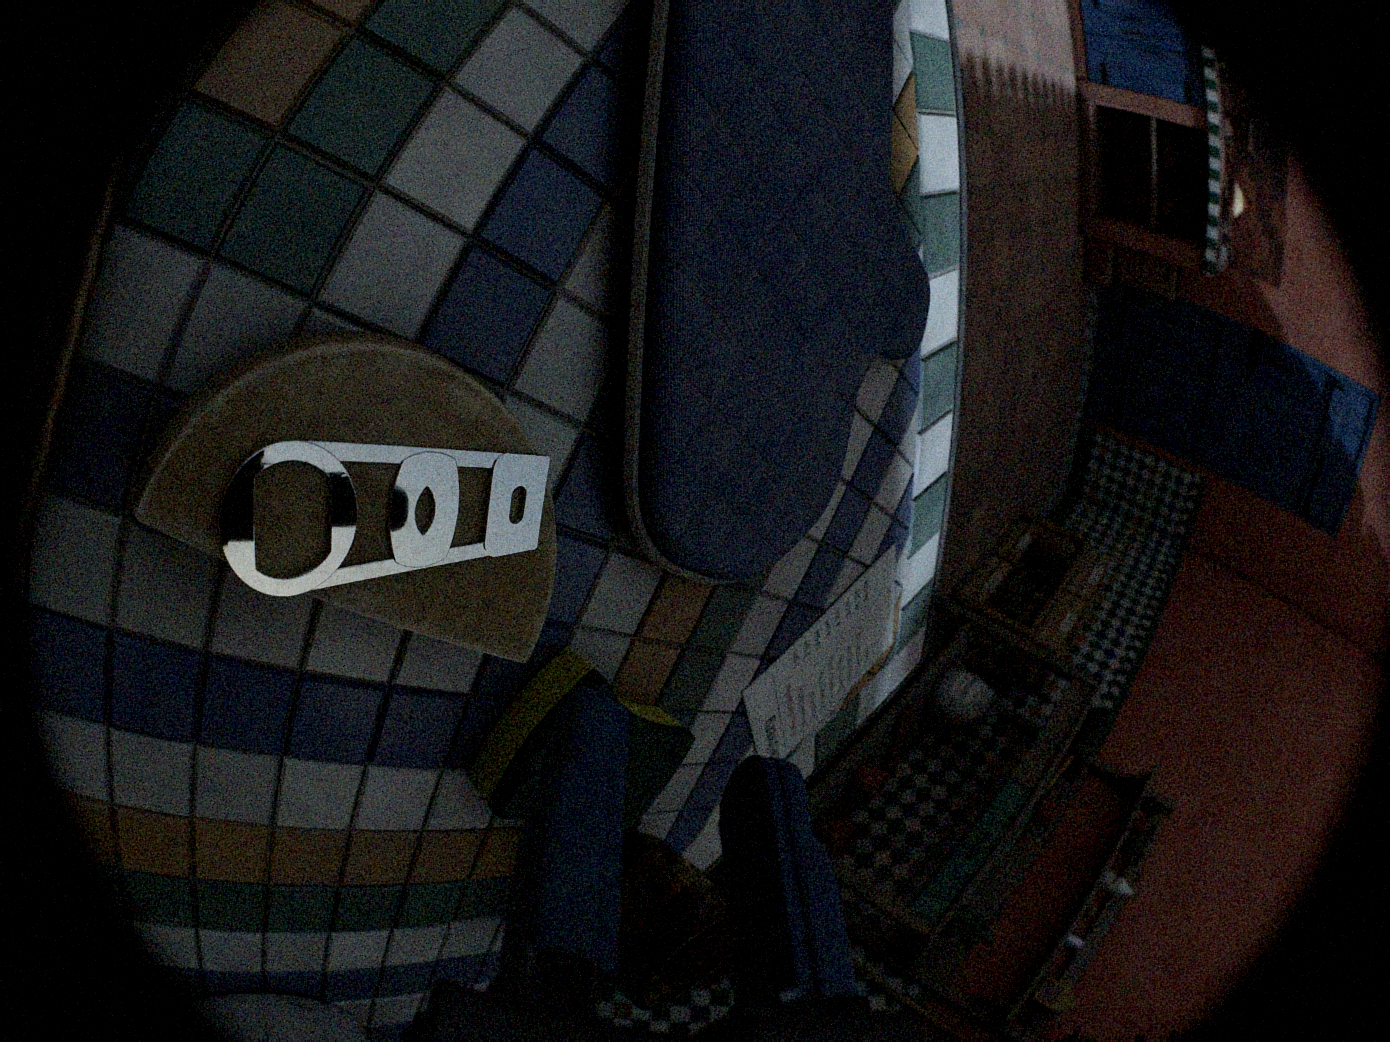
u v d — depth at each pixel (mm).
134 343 103
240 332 126
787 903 94
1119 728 2549
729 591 316
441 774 232
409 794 222
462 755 235
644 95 167
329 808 195
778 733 413
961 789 2490
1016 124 1833
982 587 2917
